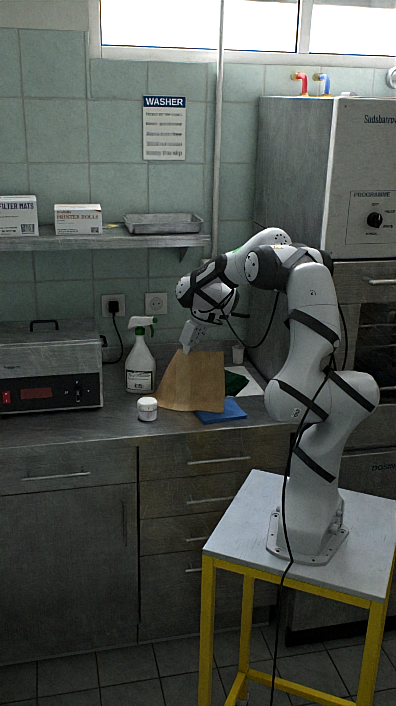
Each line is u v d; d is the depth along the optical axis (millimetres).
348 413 1427
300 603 2295
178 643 2412
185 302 1882
